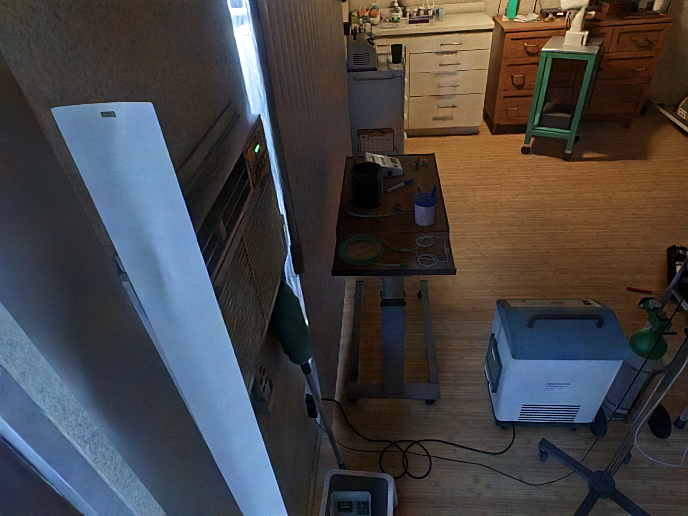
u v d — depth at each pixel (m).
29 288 0.306
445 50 3.454
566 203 2.967
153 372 0.446
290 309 1.063
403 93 2.811
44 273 0.314
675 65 3.828
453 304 2.318
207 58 0.752
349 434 1.795
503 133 3.884
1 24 0.349
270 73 0.897
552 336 1.442
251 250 0.799
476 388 1.917
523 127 3.950
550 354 1.428
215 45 0.788
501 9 3.653
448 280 2.464
